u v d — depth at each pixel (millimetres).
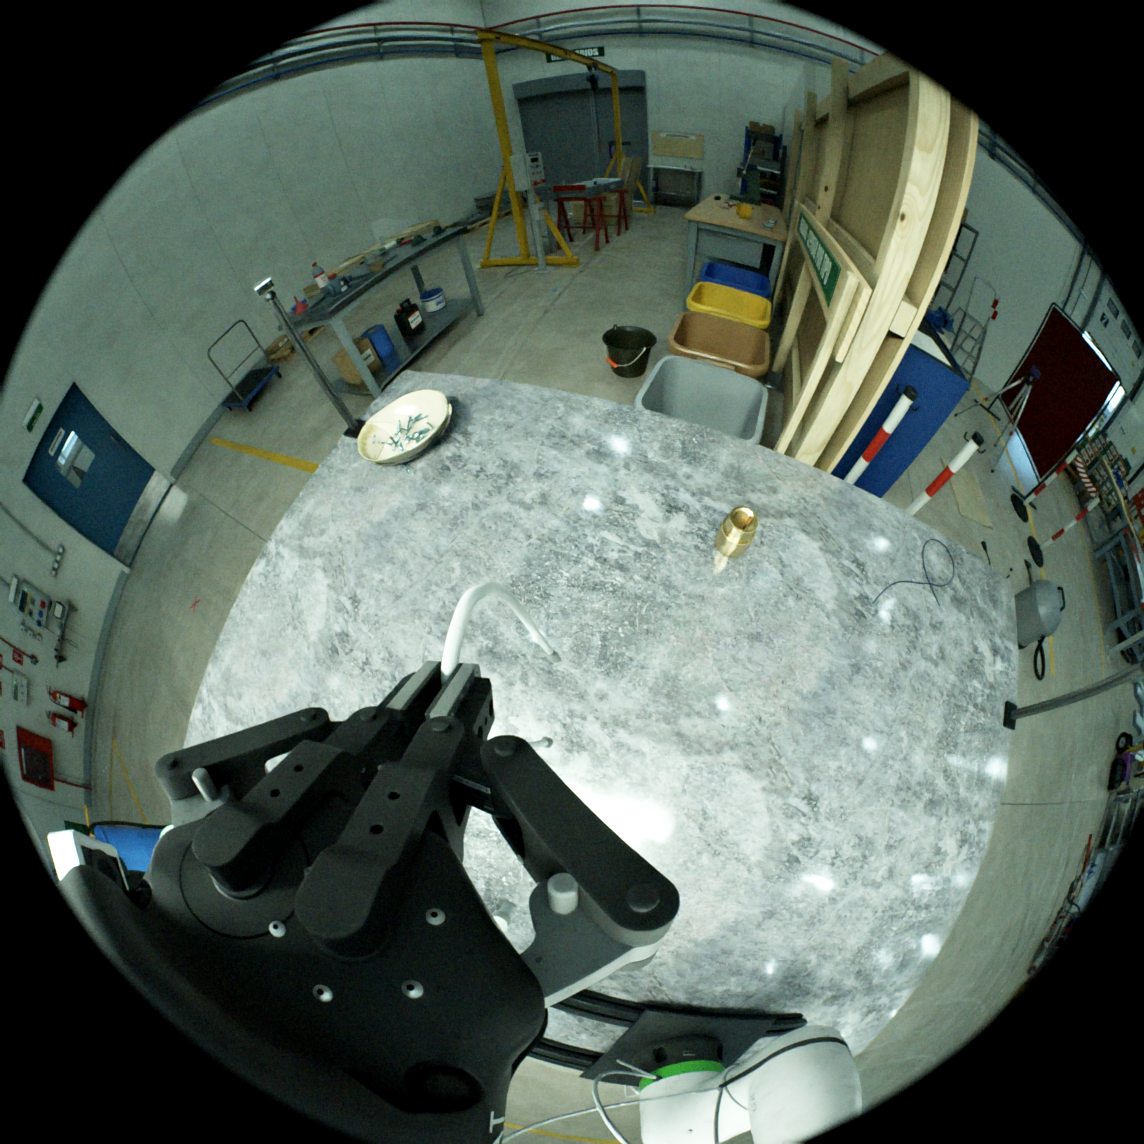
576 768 485
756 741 475
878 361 639
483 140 3489
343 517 709
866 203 515
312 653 584
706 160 3509
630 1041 227
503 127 1493
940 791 370
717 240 1725
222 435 2541
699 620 560
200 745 53
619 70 1778
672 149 3492
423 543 659
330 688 554
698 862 408
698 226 1626
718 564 596
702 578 588
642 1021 250
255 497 1977
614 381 2016
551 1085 441
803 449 956
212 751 53
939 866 297
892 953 231
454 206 4282
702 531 623
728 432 1336
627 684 530
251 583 667
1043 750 744
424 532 669
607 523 644
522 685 541
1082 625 921
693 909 374
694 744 484
